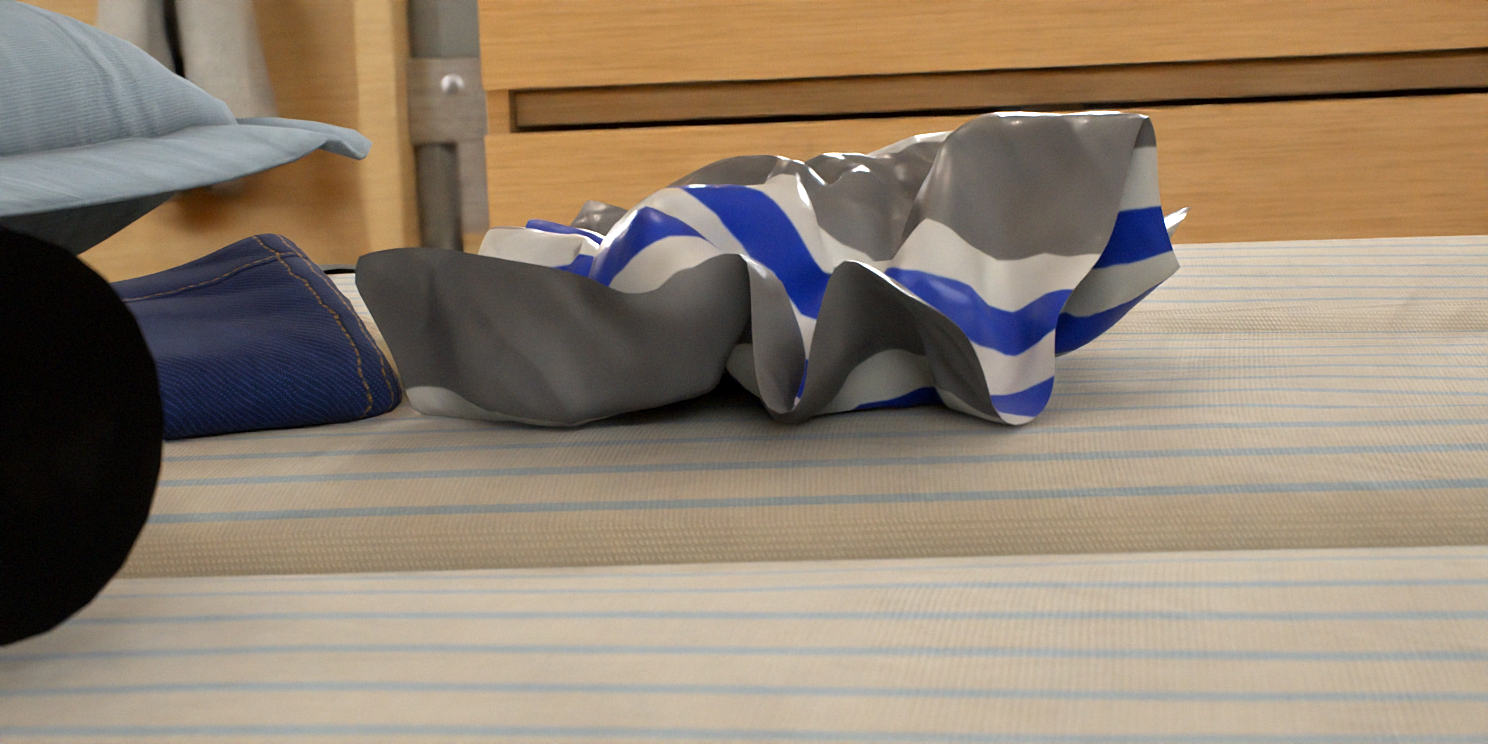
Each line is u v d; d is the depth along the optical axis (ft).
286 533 2.392
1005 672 1.709
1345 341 3.119
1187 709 1.625
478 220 8.768
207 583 2.061
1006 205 2.733
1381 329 3.272
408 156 8.771
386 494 2.467
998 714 1.620
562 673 1.721
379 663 1.752
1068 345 2.842
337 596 1.957
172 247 8.868
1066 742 1.562
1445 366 2.873
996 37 8.088
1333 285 3.711
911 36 8.110
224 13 8.787
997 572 1.988
